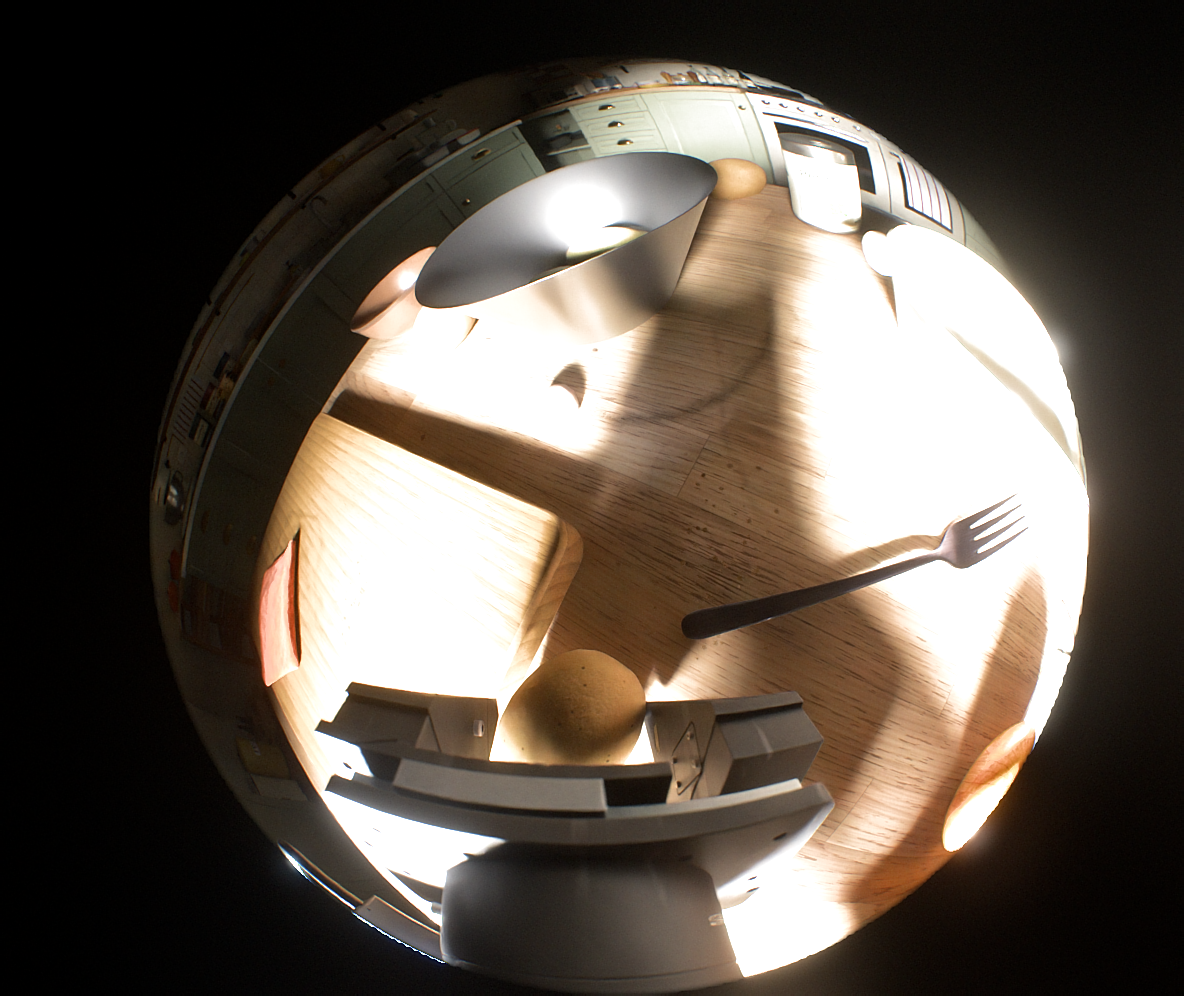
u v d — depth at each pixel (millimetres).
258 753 1063
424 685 197
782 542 188
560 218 279
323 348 1018
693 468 216
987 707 113
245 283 678
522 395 277
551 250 299
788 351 221
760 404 215
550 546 198
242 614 1144
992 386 116
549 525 202
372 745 60
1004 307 143
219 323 663
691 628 187
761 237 266
